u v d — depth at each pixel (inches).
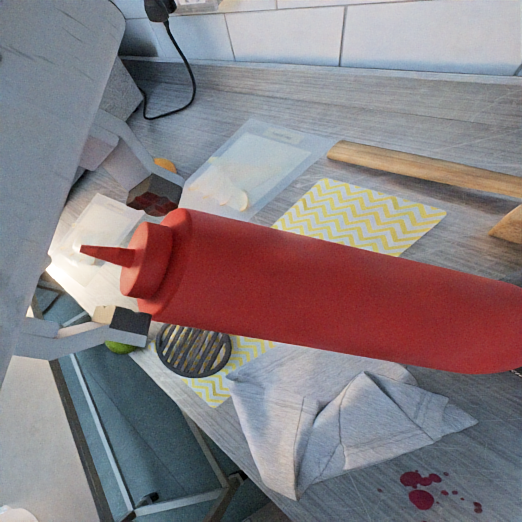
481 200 14.42
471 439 12.52
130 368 60.65
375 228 16.32
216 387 18.50
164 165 23.04
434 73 14.71
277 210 19.66
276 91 21.51
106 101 27.30
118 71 26.04
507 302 4.43
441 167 14.62
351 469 13.90
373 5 14.49
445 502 12.43
